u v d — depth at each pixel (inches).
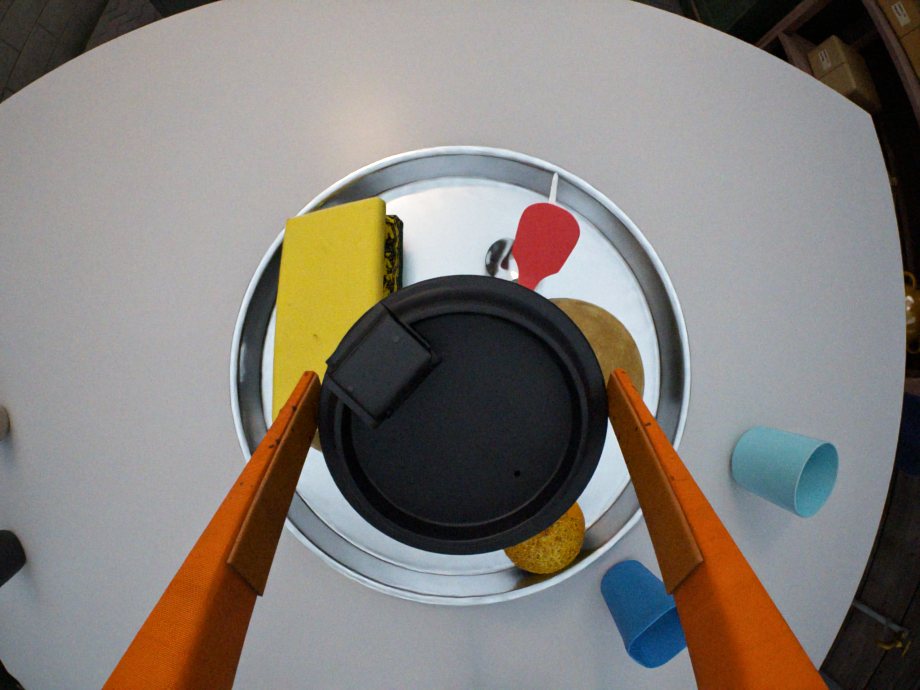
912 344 27.36
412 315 3.58
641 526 12.69
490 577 12.09
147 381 11.77
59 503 11.40
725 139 12.88
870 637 22.56
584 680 12.66
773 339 12.98
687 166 12.76
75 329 11.53
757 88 13.04
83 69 11.30
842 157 13.39
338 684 12.12
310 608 12.09
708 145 12.83
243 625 2.19
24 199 11.19
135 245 11.71
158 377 11.80
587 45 12.57
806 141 13.20
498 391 4.04
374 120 12.18
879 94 25.29
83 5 35.71
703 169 12.80
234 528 2.45
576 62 12.54
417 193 12.23
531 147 12.45
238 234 11.96
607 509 12.51
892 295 13.62
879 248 13.54
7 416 11.07
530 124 12.45
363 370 3.27
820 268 13.18
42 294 11.38
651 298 12.32
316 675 12.07
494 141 12.38
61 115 11.27
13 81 27.60
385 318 3.27
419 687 12.29
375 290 9.20
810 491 9.80
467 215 12.31
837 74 25.25
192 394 11.88
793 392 13.07
